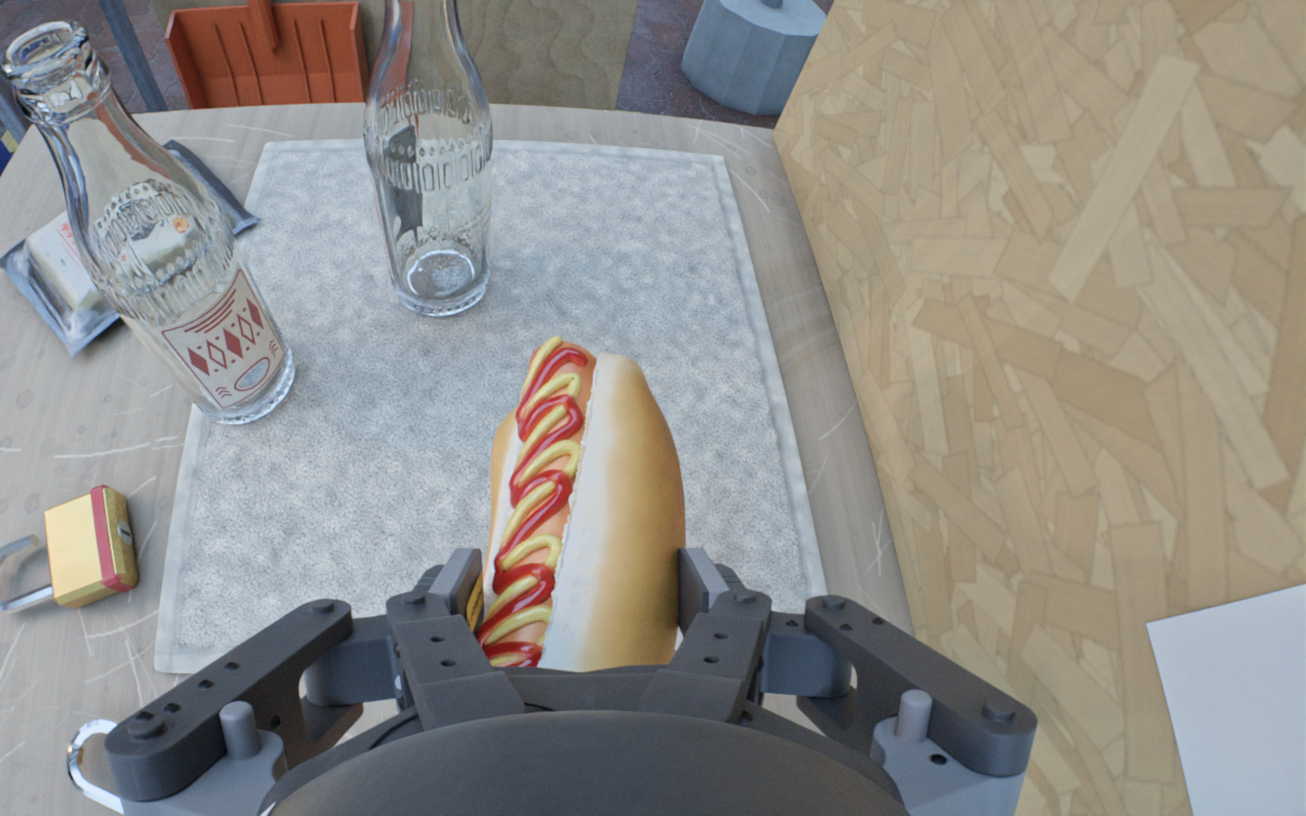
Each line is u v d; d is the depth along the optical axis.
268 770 0.074
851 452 0.344
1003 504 0.245
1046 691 0.216
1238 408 0.145
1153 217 0.169
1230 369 0.147
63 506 0.222
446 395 0.302
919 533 0.303
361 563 0.259
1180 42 0.148
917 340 0.302
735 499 0.312
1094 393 0.198
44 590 0.209
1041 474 0.224
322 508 0.265
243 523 0.253
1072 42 0.189
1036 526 0.226
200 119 0.350
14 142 1.219
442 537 0.272
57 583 0.208
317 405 0.284
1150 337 0.174
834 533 0.320
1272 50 0.121
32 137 0.316
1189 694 0.156
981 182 0.248
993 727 0.078
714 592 0.137
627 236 0.371
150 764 0.063
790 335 0.370
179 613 0.229
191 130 0.345
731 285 0.372
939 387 0.287
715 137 0.438
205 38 0.878
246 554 0.247
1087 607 0.200
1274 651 0.131
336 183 0.344
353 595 0.252
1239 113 0.134
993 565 0.250
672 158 0.411
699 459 0.317
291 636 0.101
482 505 0.283
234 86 0.977
